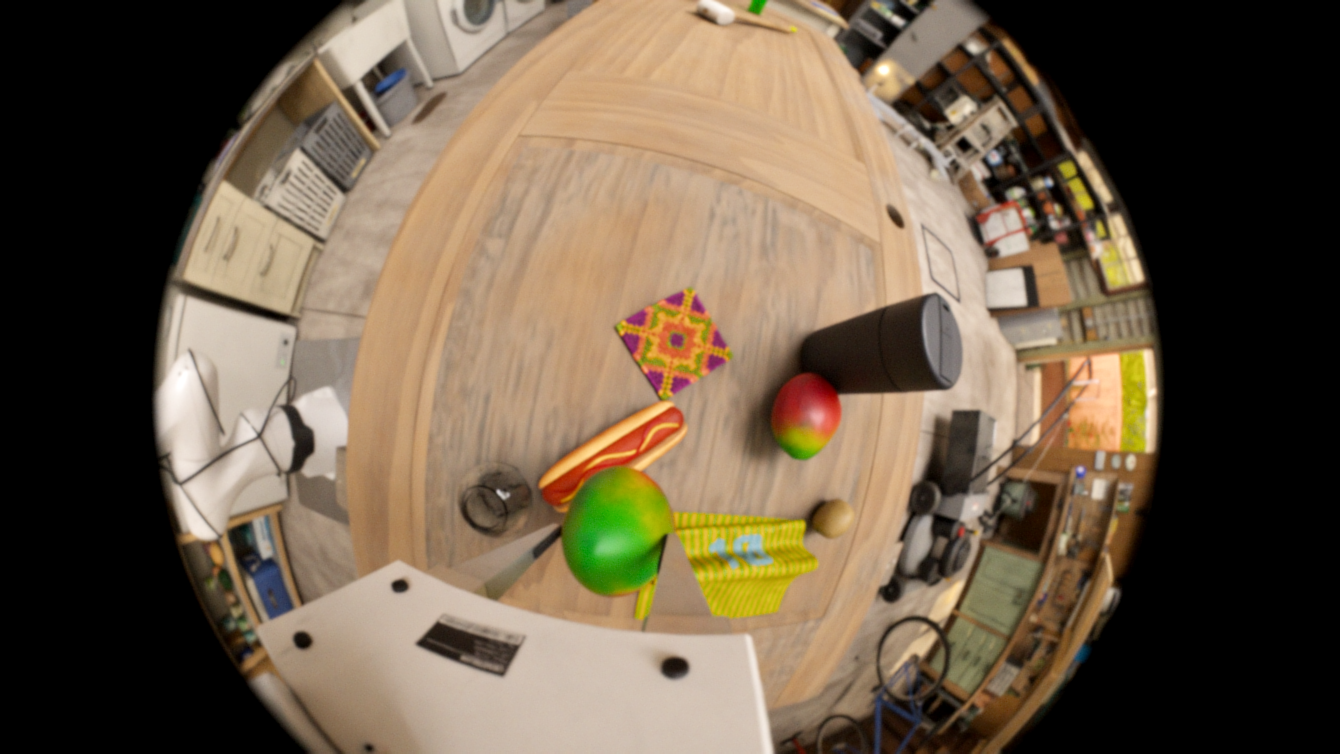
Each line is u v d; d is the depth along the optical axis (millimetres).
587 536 120
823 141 331
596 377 277
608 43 289
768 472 301
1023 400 1695
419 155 860
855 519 315
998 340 1537
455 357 254
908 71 916
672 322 284
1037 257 948
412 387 236
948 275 1375
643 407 283
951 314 159
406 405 234
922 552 1067
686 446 288
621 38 293
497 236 262
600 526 124
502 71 922
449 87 864
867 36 796
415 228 236
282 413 210
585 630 56
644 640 53
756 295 305
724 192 305
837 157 333
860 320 221
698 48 317
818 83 363
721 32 333
